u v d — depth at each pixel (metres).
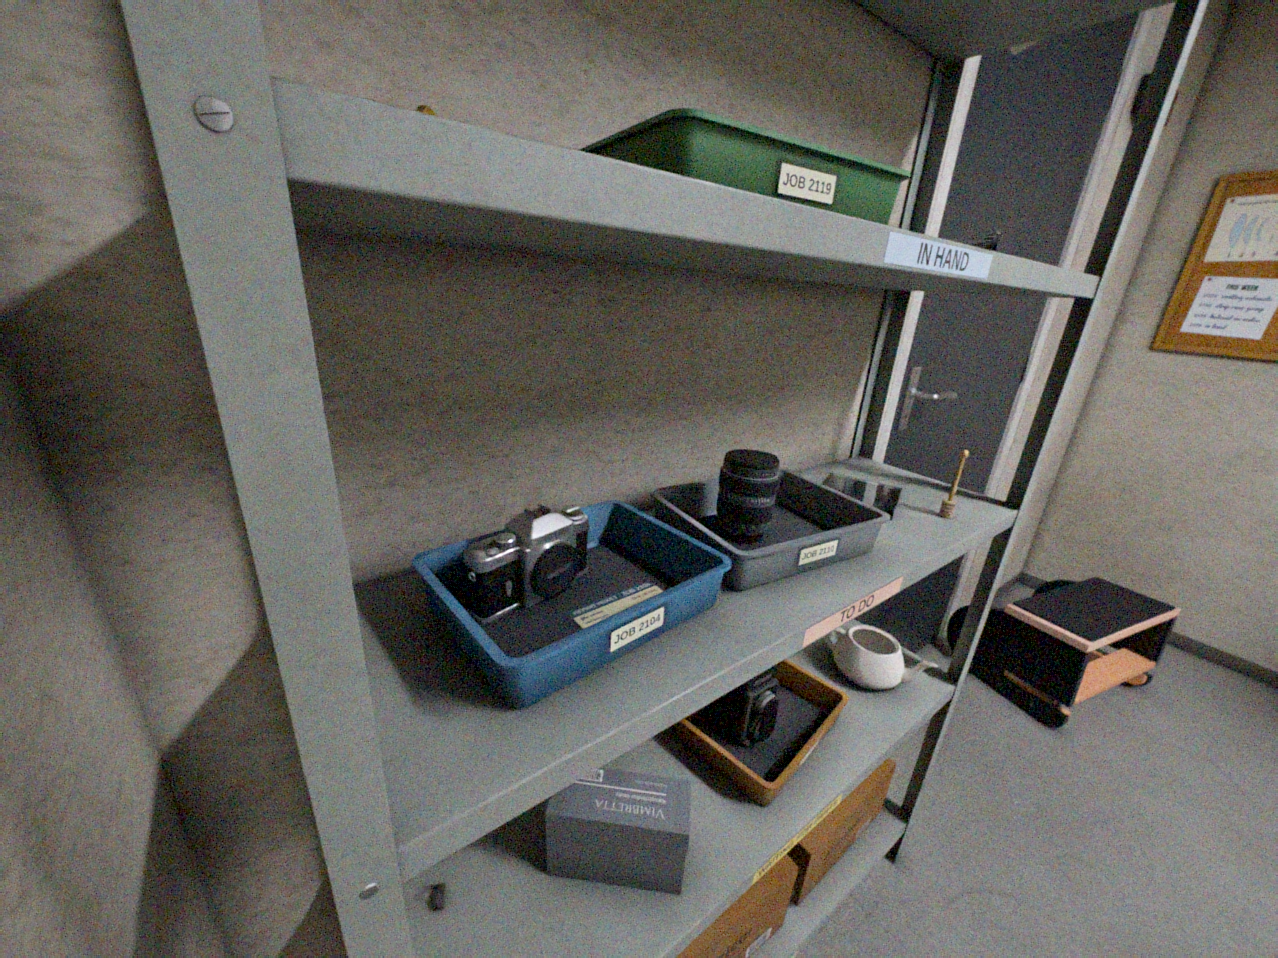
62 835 0.292
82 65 0.332
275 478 0.196
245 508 0.193
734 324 0.762
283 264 0.177
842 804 1.003
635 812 0.600
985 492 1.768
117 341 0.381
